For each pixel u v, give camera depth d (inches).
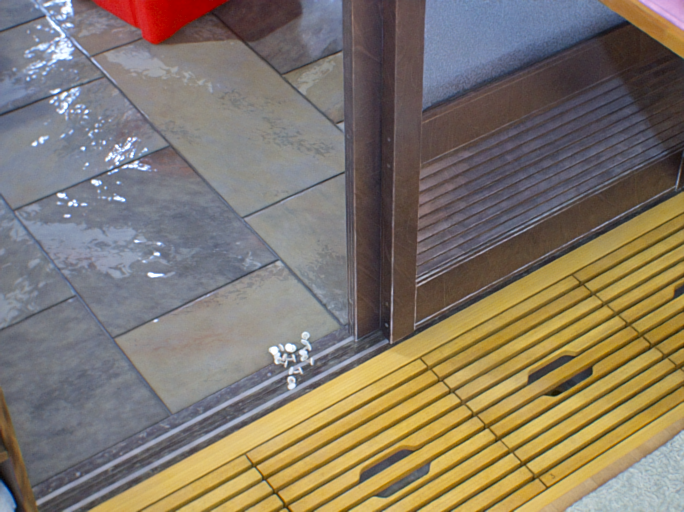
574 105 98.80
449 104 89.31
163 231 110.49
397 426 96.39
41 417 95.88
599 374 100.77
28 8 133.49
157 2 126.57
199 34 131.28
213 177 115.77
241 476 92.67
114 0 131.13
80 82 124.93
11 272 106.43
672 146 111.38
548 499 92.16
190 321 103.22
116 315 103.48
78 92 123.81
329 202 113.94
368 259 96.69
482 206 99.18
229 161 117.44
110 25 131.88
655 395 99.42
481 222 100.08
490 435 96.10
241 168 116.80
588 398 98.97
